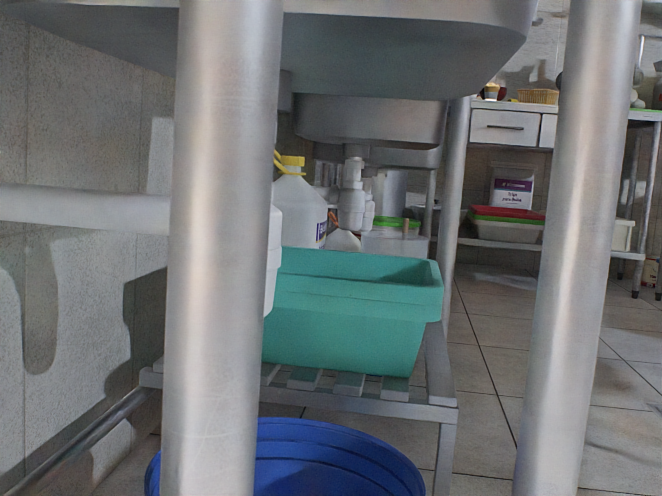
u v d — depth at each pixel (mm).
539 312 372
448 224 1433
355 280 930
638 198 3621
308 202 1305
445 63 477
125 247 1051
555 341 363
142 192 1099
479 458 1232
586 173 348
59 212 623
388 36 404
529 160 3671
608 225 354
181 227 231
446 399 909
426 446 1269
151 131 1113
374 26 395
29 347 796
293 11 390
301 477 740
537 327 373
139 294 1126
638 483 1170
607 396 1638
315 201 1317
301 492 741
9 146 720
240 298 235
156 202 615
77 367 924
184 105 227
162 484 250
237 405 241
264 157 233
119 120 987
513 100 3455
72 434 926
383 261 1200
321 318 960
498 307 2630
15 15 445
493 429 1377
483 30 389
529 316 2505
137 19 417
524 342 2111
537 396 372
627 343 2194
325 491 735
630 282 3548
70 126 846
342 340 965
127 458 1125
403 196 3287
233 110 223
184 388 237
